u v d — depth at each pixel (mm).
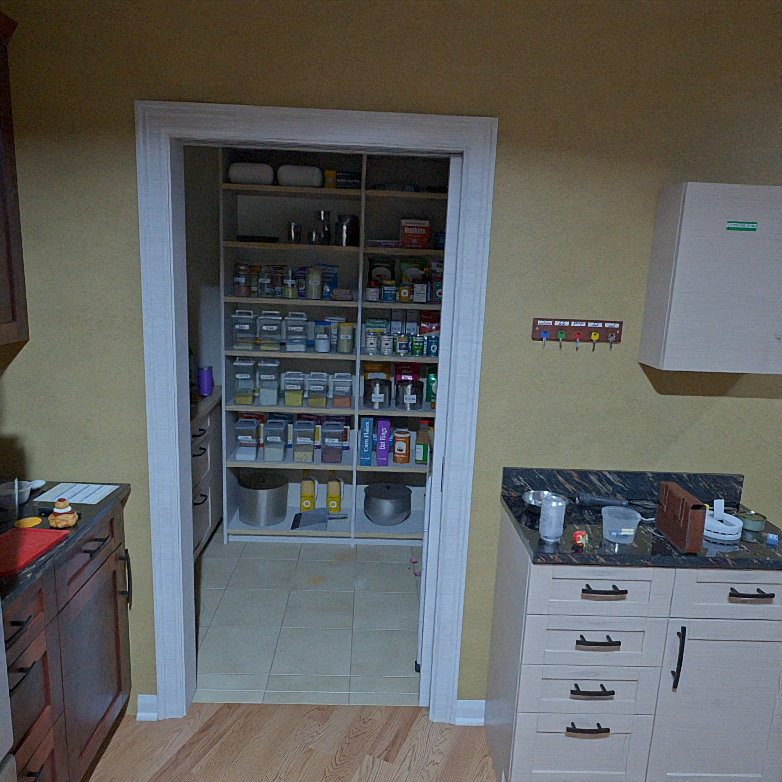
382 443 3591
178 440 2083
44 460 2081
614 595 1769
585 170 1939
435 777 2059
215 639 2756
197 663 2588
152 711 2269
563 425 2105
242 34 1835
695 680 1832
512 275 1998
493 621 2187
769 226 1811
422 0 1829
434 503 2206
